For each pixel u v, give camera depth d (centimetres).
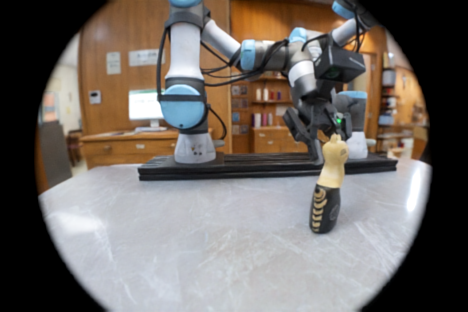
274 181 47.2
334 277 17.9
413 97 491.3
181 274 19.2
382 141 281.3
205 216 31.4
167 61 158.4
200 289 17.4
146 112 152.3
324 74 25.4
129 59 155.5
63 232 24.5
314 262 20.4
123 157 128.9
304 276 18.5
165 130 155.9
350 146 51.4
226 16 151.1
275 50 34.5
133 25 148.2
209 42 44.9
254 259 21.5
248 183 46.1
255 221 29.7
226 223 29.2
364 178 47.2
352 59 23.4
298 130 28.5
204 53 158.4
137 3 142.9
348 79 26.3
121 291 16.3
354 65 23.3
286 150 234.0
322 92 29.5
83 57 151.6
